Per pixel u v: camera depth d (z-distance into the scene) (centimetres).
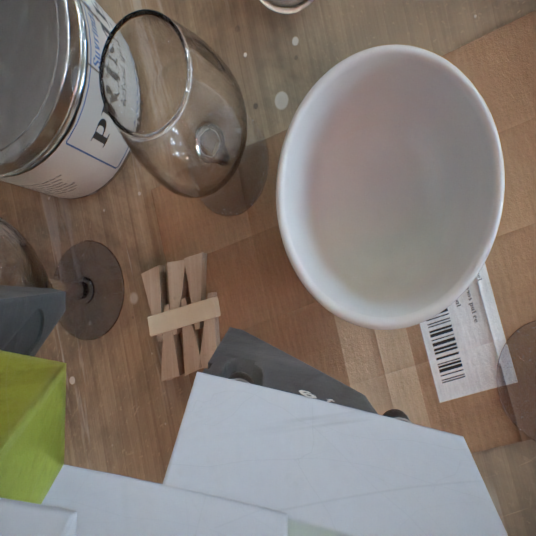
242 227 36.1
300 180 31.3
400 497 6.0
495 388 32.4
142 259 38.1
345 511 5.6
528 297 32.1
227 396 6.9
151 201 38.1
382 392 33.8
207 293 36.6
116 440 38.2
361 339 34.2
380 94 30.6
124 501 5.1
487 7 33.4
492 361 32.5
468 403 32.7
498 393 32.4
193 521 5.0
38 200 40.1
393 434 6.9
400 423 7.1
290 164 29.2
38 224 40.0
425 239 32.2
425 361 33.3
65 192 36.8
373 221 33.3
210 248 36.6
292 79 36.0
